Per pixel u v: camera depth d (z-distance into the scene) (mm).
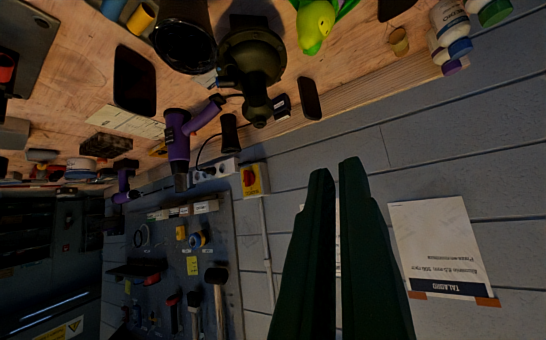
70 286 5647
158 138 666
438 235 396
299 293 53
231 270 671
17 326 3898
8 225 4896
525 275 331
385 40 383
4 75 231
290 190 596
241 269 669
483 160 373
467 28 293
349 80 505
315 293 51
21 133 430
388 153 461
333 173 527
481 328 353
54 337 2087
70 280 5673
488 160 369
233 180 729
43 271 5251
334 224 82
